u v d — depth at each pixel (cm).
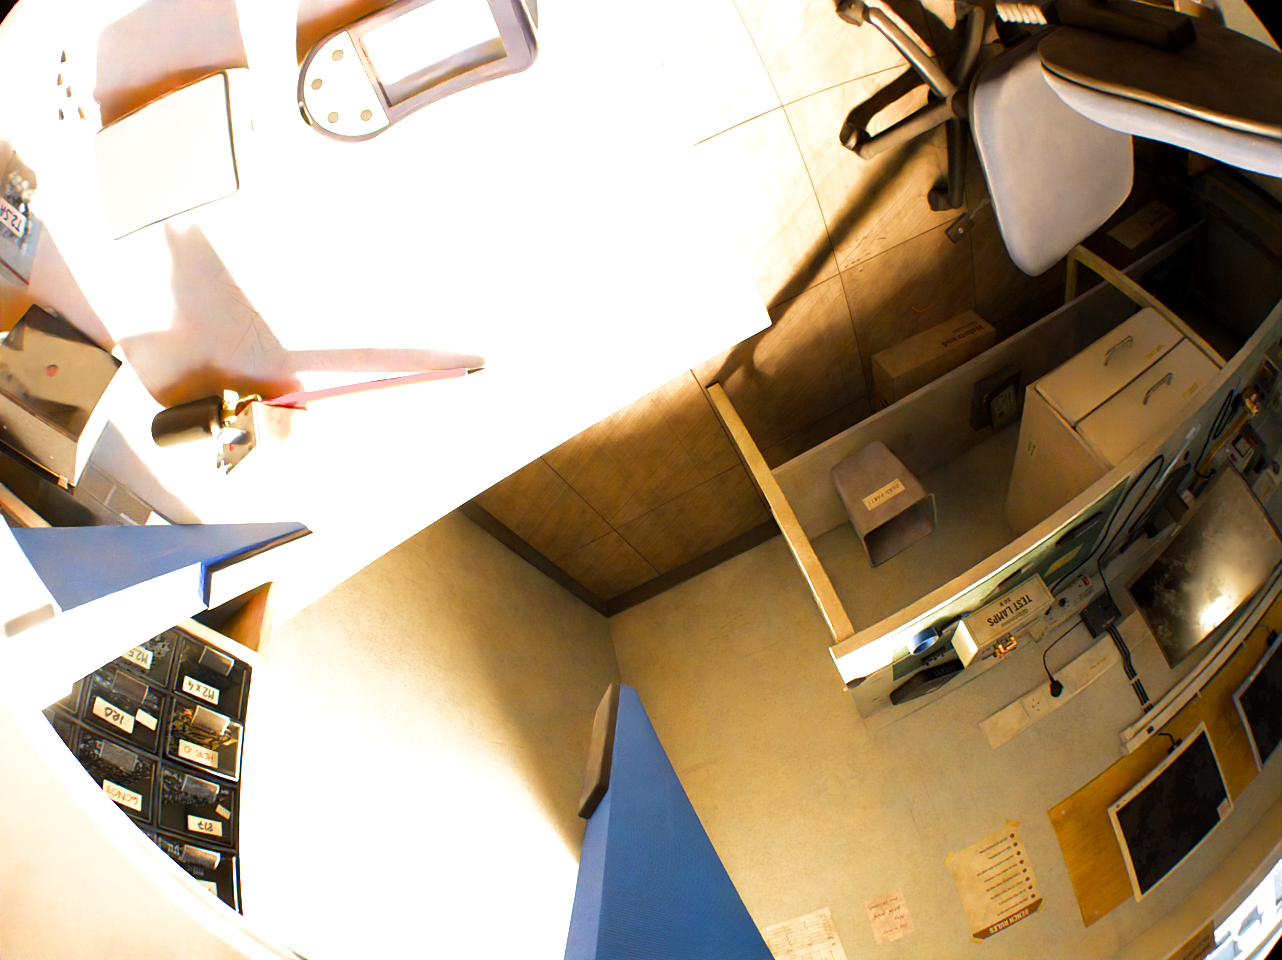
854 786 118.1
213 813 24.9
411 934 51.7
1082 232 60.6
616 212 24.7
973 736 108.4
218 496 30.8
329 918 42.9
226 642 30.7
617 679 170.0
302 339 25.0
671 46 68.6
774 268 108.5
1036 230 60.1
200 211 17.4
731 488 162.0
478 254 24.7
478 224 23.5
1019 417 138.6
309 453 27.0
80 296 16.4
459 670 101.0
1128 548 102.8
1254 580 48.8
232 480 30.3
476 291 26.2
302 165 18.2
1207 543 64.6
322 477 32.5
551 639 144.1
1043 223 59.1
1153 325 70.6
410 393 29.8
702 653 164.6
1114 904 54.2
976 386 120.1
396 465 33.5
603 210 24.5
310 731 60.4
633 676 171.7
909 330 129.1
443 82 16.1
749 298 30.3
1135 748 73.6
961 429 135.3
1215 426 67.2
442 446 33.4
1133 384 69.5
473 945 59.1
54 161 9.7
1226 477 57.9
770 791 128.7
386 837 60.8
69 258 14.4
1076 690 95.2
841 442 126.9
